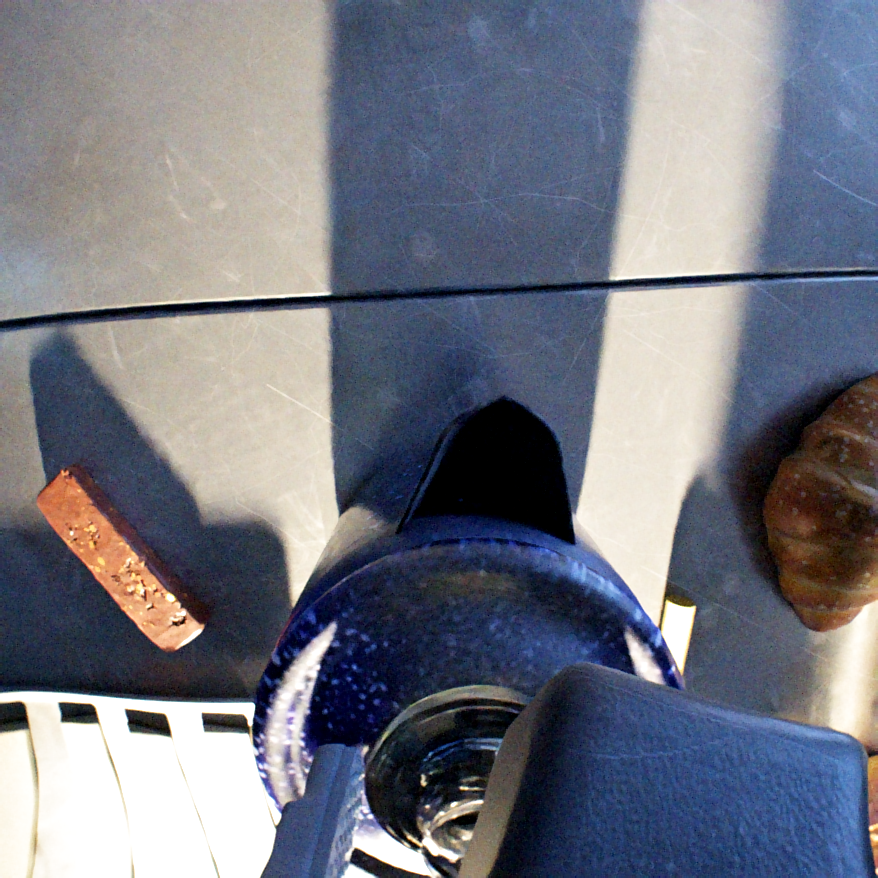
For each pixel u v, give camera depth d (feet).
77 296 0.984
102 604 1.048
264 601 1.069
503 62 0.994
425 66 0.986
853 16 1.026
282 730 0.587
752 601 1.141
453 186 1.012
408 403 1.048
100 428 1.013
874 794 1.112
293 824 0.425
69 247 0.974
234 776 1.080
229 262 0.999
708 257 1.058
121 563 0.997
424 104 0.993
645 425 1.085
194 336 1.008
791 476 1.028
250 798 1.089
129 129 0.960
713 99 1.027
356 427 1.046
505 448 0.706
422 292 1.037
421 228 1.015
